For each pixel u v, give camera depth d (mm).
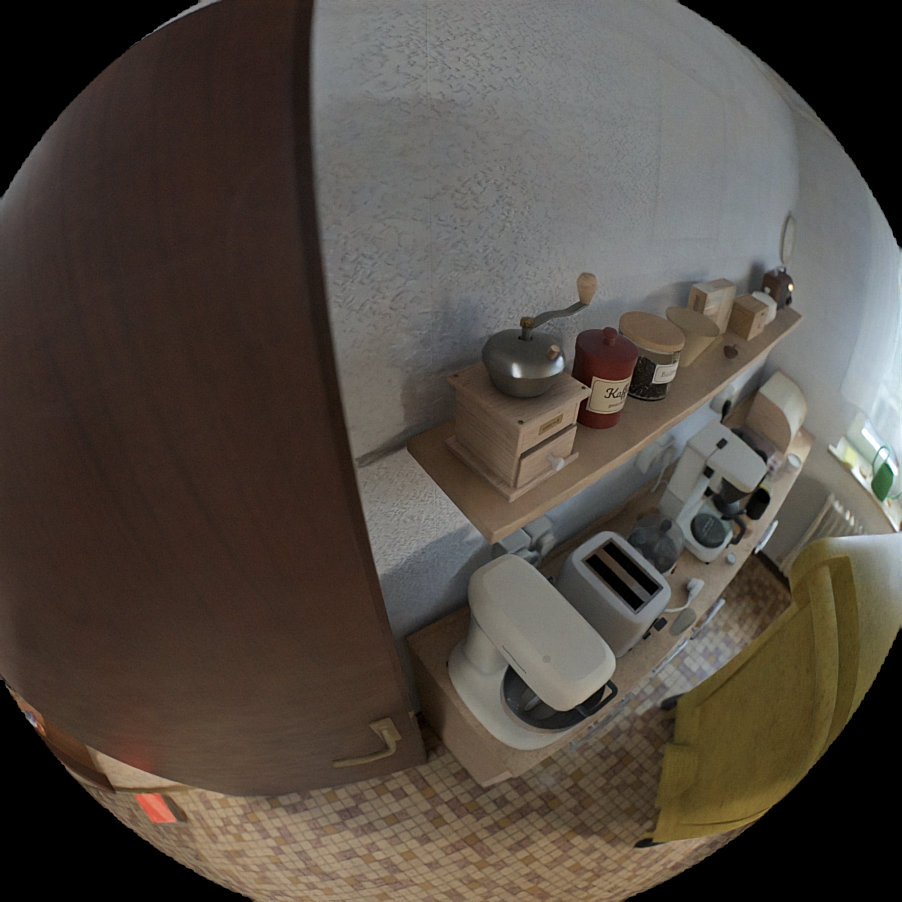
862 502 1244
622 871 766
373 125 335
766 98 586
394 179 385
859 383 1084
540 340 471
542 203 498
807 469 1598
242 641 345
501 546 909
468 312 542
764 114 628
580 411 612
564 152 462
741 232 857
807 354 1427
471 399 499
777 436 1417
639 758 1308
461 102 358
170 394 189
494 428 500
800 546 1590
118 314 152
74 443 174
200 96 106
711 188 676
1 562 172
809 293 1287
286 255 175
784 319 1021
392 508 679
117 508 211
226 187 143
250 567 288
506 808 1212
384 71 296
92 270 132
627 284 691
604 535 969
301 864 902
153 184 124
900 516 980
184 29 66
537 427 483
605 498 1181
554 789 1263
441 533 797
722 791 651
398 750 953
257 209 156
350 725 630
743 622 1738
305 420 234
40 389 145
